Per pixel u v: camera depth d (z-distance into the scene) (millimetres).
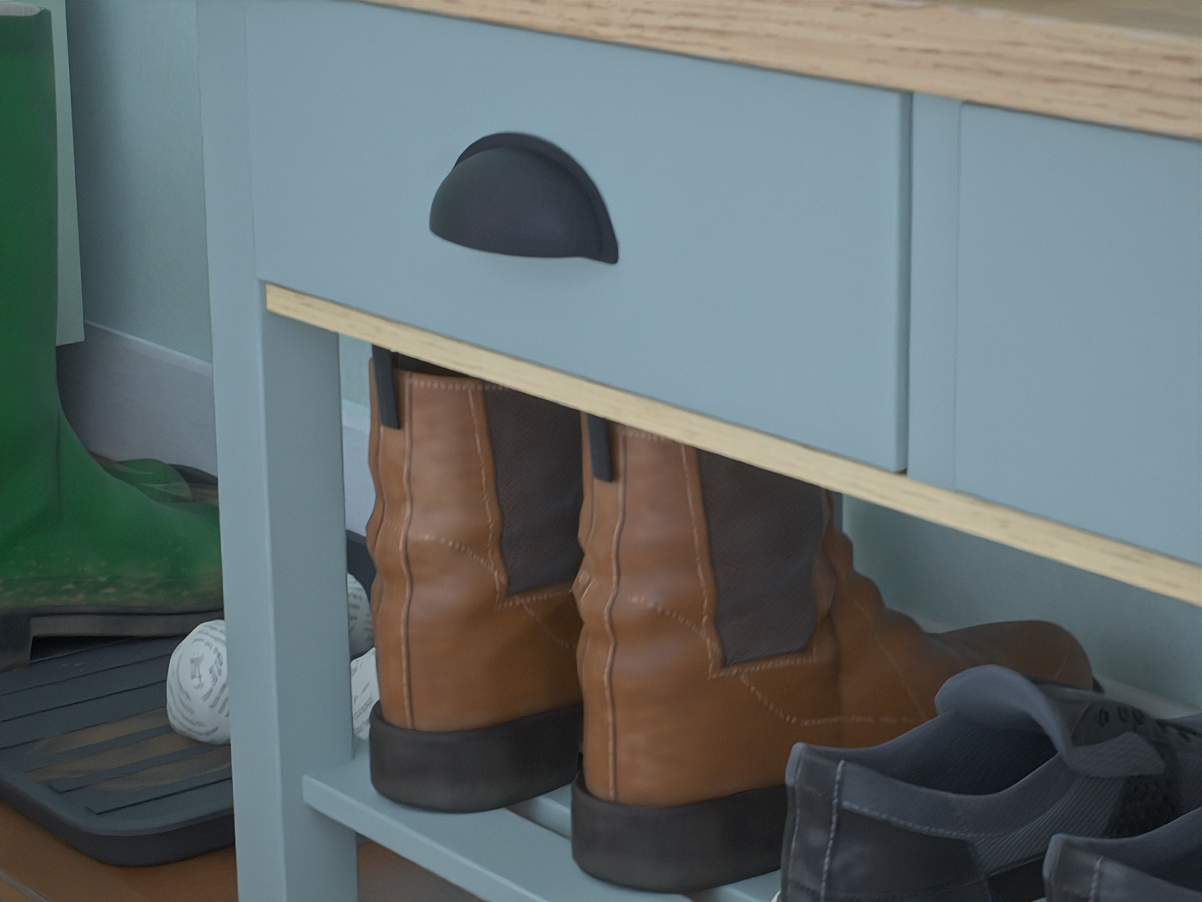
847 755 1111
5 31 1617
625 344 1065
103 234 2117
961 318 930
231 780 1549
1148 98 843
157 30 2010
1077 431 900
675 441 1150
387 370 1235
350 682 1331
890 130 940
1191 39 829
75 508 1724
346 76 1176
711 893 1213
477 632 1264
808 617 1198
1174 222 855
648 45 1013
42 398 1694
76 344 2145
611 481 1163
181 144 2011
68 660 1729
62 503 1720
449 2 1098
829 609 1223
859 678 1228
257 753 1328
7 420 1675
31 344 1679
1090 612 1422
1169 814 1140
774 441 1020
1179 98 834
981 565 1475
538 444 1252
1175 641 1382
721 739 1191
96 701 1663
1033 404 912
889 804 1055
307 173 1210
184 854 1452
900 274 951
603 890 1202
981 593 1478
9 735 1615
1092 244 882
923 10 907
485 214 1074
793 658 1202
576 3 1039
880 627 1234
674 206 1031
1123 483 888
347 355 1894
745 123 994
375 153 1169
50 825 1479
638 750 1184
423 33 1130
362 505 1882
